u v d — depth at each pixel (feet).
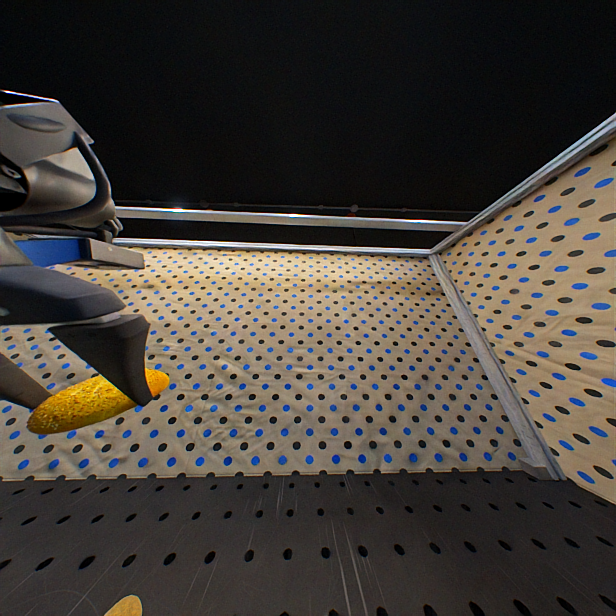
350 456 1.092
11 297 0.222
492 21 2.080
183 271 1.831
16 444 1.046
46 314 0.240
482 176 3.958
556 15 2.037
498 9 2.006
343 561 0.620
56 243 0.334
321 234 6.081
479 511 0.816
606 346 0.907
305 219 1.617
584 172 1.003
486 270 1.515
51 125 0.294
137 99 2.779
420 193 4.414
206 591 0.541
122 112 2.938
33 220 0.301
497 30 2.138
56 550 0.643
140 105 2.849
